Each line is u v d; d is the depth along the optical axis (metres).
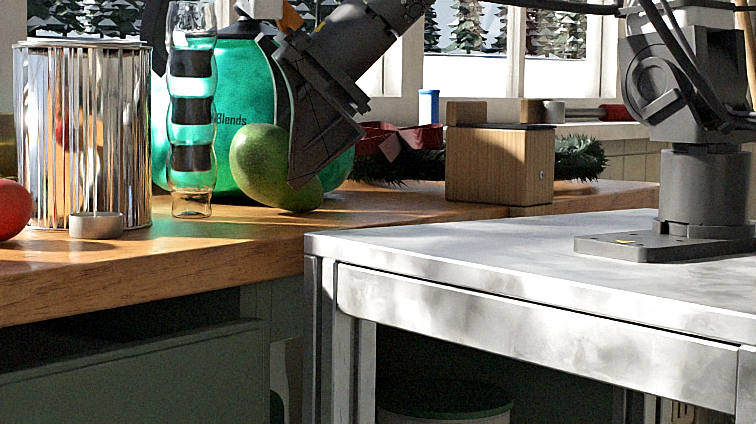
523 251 0.820
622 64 0.857
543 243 0.865
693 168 0.825
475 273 0.757
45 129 0.912
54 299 0.747
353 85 1.035
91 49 0.906
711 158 0.820
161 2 1.243
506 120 2.150
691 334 0.640
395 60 1.887
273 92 1.141
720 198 0.823
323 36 1.039
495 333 0.748
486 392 1.545
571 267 0.750
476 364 1.651
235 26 1.203
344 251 0.865
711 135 0.817
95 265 0.772
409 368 1.718
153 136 1.169
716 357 0.619
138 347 0.838
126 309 1.022
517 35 2.212
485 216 1.153
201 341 0.885
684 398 0.636
